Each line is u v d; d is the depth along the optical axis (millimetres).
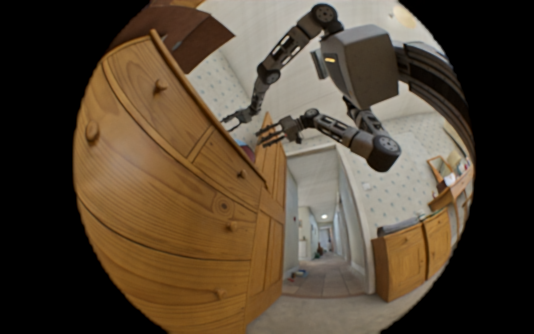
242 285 275
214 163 336
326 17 196
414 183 858
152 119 173
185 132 256
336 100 1558
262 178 599
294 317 395
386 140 259
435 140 862
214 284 198
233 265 283
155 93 175
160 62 170
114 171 92
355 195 1179
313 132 2079
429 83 99
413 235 434
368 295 453
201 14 202
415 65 113
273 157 1332
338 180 3211
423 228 414
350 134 325
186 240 193
